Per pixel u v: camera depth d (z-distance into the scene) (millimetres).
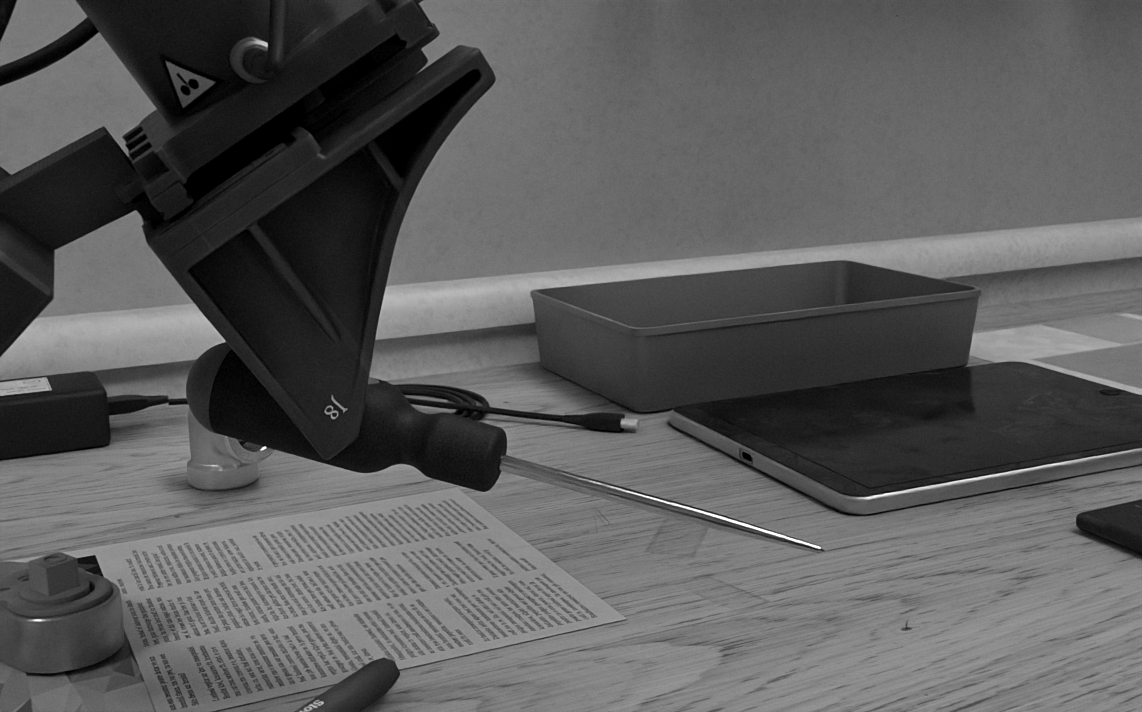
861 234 1025
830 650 452
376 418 399
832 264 960
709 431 686
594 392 797
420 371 867
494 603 493
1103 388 757
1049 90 1084
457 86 370
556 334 828
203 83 357
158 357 777
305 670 441
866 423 692
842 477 606
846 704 414
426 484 632
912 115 1026
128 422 746
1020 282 1091
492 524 576
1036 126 1085
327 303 378
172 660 450
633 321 892
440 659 448
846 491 586
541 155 893
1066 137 1102
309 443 403
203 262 361
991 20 1044
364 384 389
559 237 910
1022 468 616
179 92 361
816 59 977
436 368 872
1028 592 498
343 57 357
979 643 456
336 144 352
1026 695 419
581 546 550
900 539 553
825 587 505
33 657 435
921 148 1036
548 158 895
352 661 447
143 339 772
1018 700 416
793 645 456
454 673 439
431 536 562
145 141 367
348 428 392
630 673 437
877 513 585
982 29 1042
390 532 567
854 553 539
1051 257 1081
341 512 593
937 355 835
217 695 424
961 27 1032
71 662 437
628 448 685
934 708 411
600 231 923
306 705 393
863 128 1008
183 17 349
